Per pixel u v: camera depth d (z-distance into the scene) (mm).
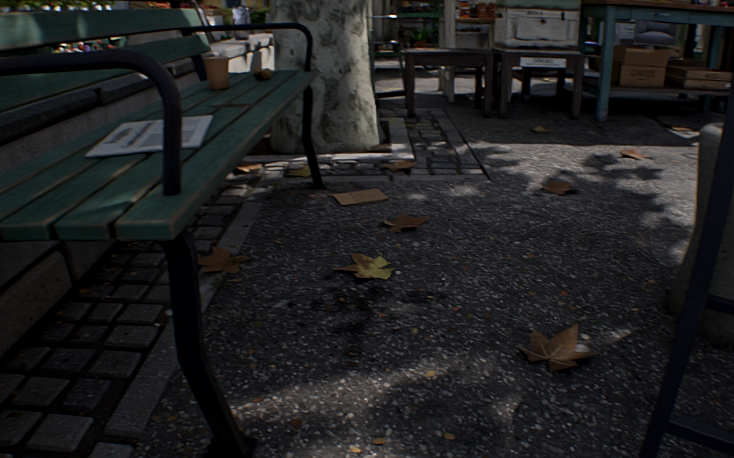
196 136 931
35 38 957
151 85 1868
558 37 3249
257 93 1455
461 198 1964
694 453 786
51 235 581
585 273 1394
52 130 1254
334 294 1325
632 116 3529
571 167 2336
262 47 3783
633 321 1166
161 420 898
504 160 2443
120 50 586
